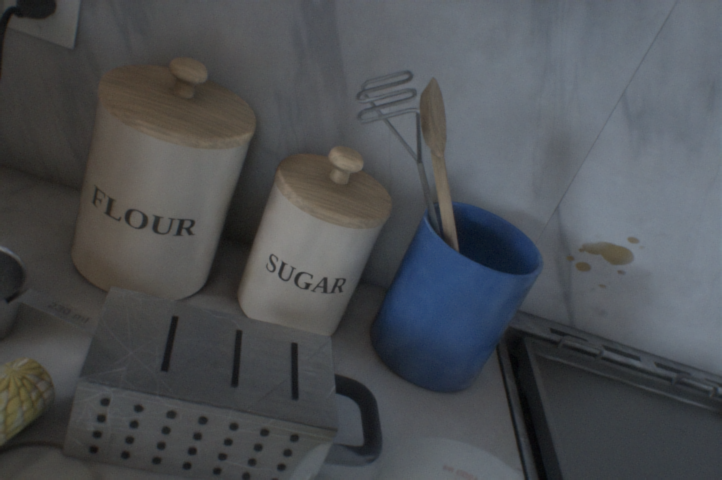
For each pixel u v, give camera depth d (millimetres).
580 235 794
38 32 694
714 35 678
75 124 749
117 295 545
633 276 819
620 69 698
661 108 716
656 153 741
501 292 646
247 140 627
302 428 506
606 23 676
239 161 637
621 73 700
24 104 739
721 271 811
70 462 506
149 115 580
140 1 681
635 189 763
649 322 851
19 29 694
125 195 608
